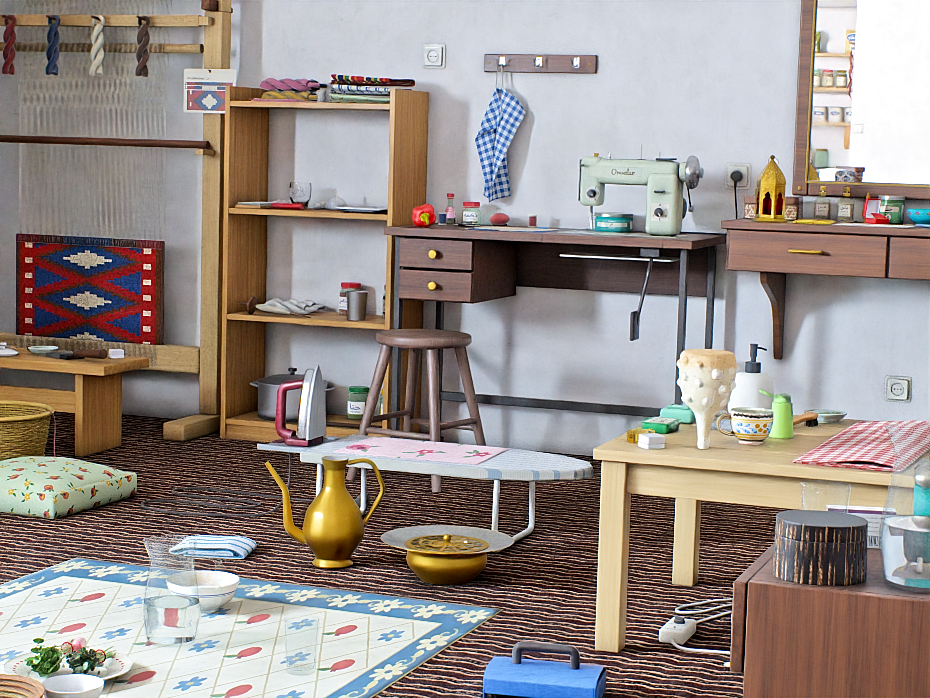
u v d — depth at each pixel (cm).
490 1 617.6
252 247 643.2
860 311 583.7
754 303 595.4
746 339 597.4
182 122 662.7
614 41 603.9
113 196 675.5
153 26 637.2
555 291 618.8
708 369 370.4
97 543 465.1
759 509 534.7
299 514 508.5
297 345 654.6
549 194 616.5
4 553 451.1
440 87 626.7
